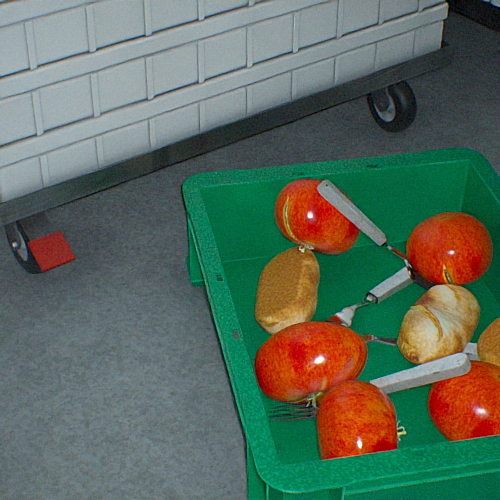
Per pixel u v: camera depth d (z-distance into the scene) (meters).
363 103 1.475
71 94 1.046
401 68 1.302
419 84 1.521
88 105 1.065
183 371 1.040
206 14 1.097
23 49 0.990
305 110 1.238
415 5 1.277
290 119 1.230
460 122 1.434
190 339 1.078
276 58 1.186
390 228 1.194
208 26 1.104
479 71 1.554
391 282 1.125
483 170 1.148
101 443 0.964
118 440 0.967
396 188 1.167
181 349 1.066
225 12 1.114
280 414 0.987
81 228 1.232
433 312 1.014
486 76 1.542
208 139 1.169
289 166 1.152
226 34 1.127
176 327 1.093
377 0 1.235
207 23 1.101
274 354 0.955
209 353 1.061
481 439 0.833
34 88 1.016
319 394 0.974
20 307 1.117
